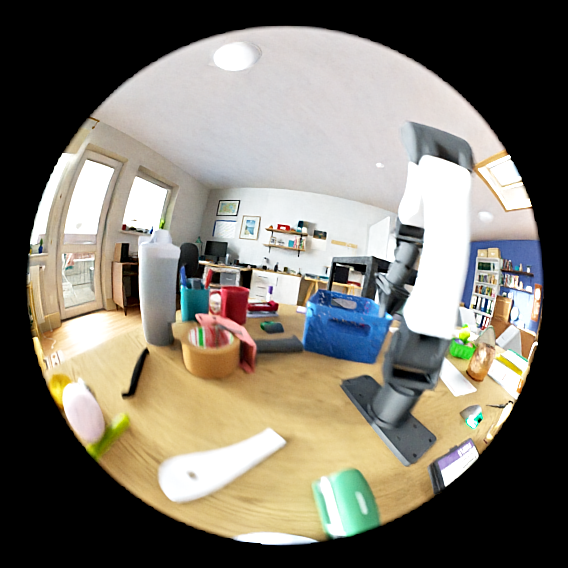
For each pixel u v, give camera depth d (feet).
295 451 0.361
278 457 0.329
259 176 8.710
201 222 11.217
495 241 3.925
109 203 3.538
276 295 9.486
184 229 9.448
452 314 0.347
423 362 0.420
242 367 0.825
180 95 1.607
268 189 10.490
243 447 0.342
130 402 0.315
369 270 2.840
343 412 0.569
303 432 0.457
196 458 0.237
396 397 0.421
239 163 7.151
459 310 3.166
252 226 10.921
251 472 0.249
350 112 2.729
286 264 11.031
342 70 1.046
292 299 9.412
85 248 2.764
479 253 5.676
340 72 1.146
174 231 8.506
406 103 1.310
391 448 0.297
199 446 0.297
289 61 0.989
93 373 0.279
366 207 9.883
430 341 0.424
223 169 7.789
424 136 0.230
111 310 4.422
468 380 0.517
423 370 0.432
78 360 0.242
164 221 7.970
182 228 9.212
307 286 11.057
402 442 0.295
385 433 0.375
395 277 1.085
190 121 3.210
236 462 0.272
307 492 0.178
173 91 1.260
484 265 5.257
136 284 5.584
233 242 11.243
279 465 0.294
